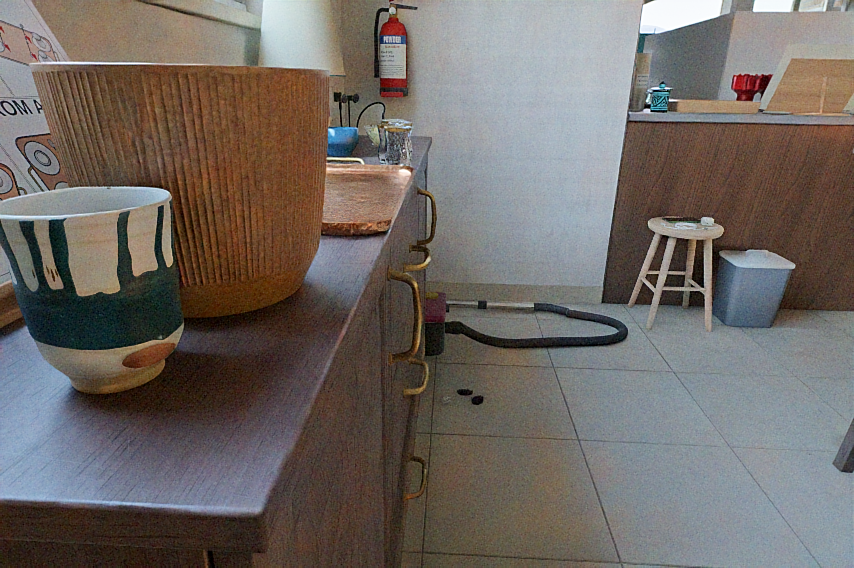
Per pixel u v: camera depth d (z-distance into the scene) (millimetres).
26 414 269
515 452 1578
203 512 211
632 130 2374
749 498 1415
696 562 1222
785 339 2315
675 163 2414
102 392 285
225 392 290
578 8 2218
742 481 1476
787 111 2476
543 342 2195
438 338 2040
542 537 1283
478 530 1301
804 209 2456
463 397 1851
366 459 576
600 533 1297
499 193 2503
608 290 2643
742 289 2351
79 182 335
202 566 234
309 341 348
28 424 261
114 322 263
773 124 2335
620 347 2222
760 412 1791
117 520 214
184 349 336
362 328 515
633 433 1672
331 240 571
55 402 279
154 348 281
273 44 1211
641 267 2593
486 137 2418
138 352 275
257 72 317
